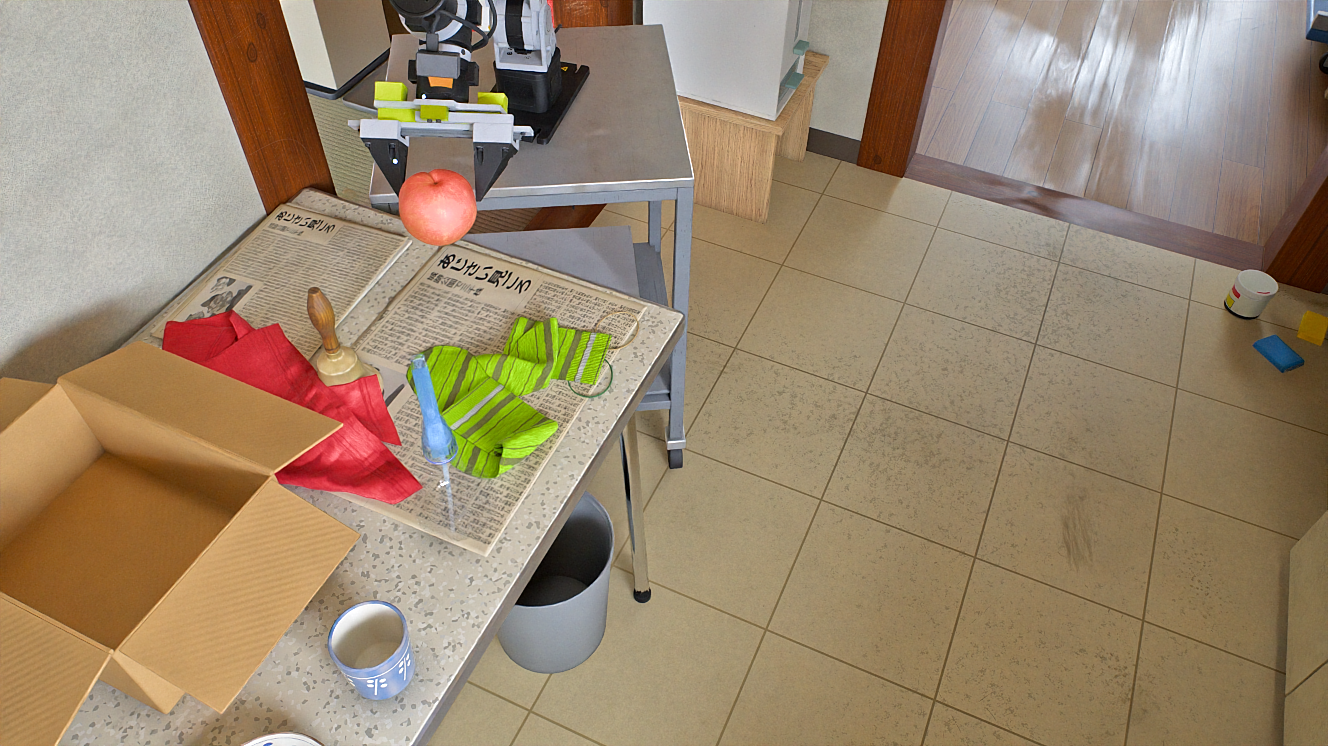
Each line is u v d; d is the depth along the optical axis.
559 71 1.512
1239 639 1.715
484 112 1.077
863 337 2.184
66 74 1.012
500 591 0.973
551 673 1.647
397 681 0.872
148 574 0.970
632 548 1.609
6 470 0.959
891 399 2.065
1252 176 2.602
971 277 2.321
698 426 2.008
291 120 1.326
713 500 1.888
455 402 1.123
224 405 0.987
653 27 1.691
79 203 1.075
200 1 1.126
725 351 2.148
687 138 2.350
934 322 2.219
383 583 0.977
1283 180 2.593
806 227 2.431
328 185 1.441
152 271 1.200
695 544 1.822
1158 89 2.874
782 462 1.951
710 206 2.468
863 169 2.592
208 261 1.281
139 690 0.853
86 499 1.027
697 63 2.192
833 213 2.469
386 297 1.246
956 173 2.588
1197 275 2.340
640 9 2.279
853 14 2.322
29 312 1.063
